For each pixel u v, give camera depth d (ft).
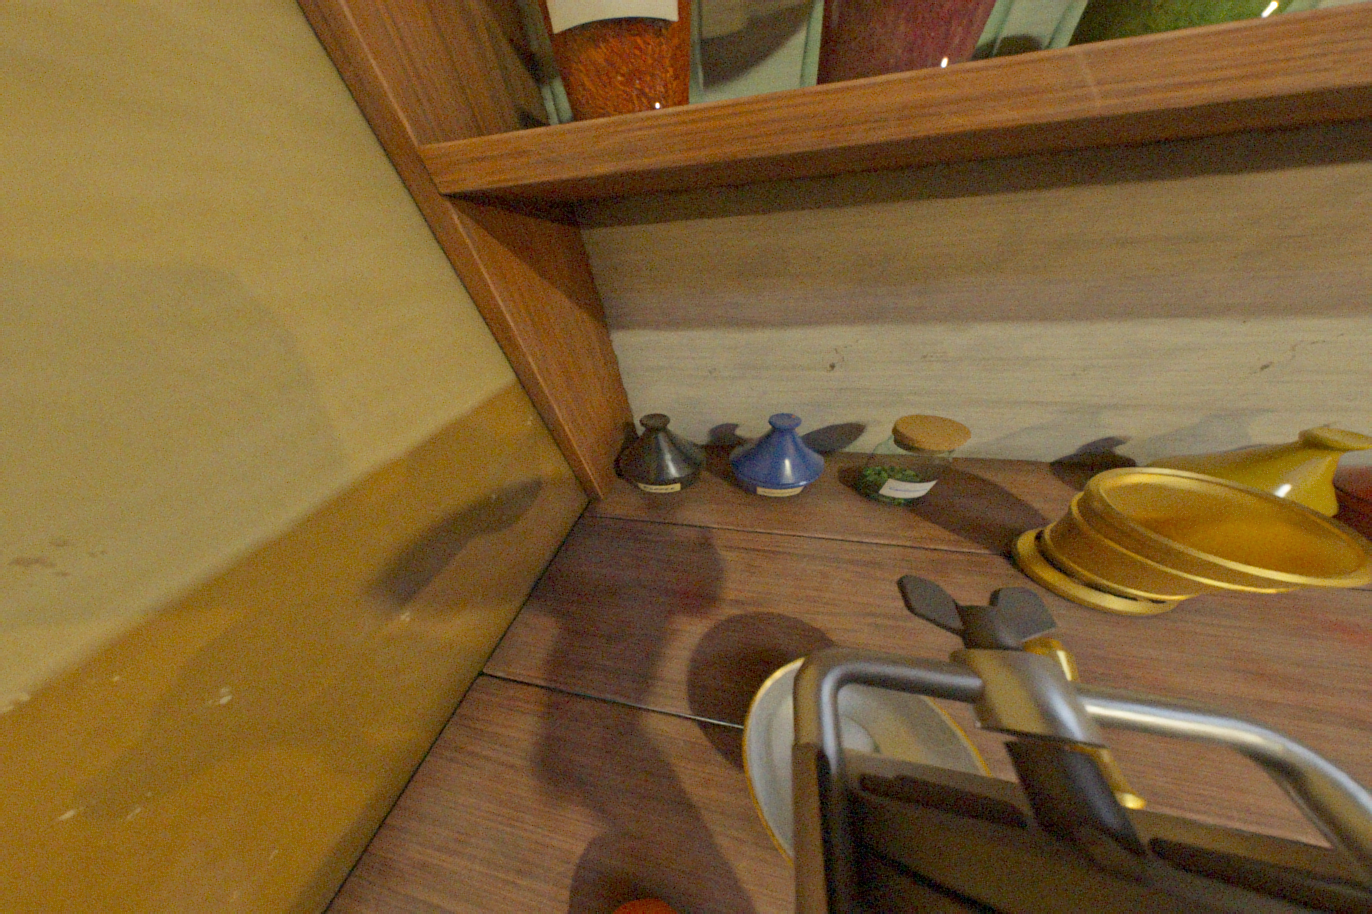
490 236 0.657
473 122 0.592
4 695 0.297
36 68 0.279
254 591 0.444
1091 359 1.017
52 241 0.294
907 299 0.966
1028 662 0.277
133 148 0.325
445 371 0.678
